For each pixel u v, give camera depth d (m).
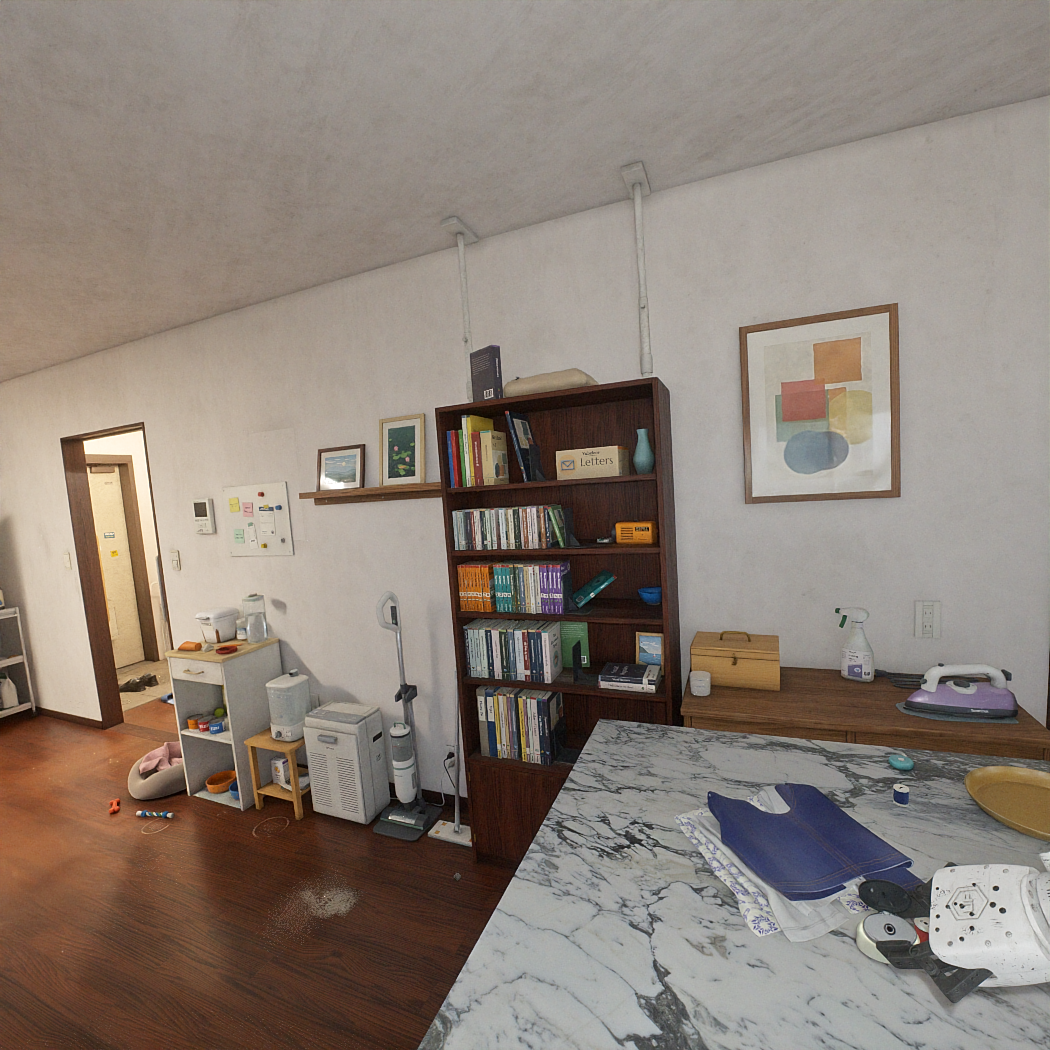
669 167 1.655
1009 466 1.506
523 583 1.859
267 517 2.667
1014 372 1.477
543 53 1.171
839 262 1.614
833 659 1.748
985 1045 0.570
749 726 1.477
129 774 2.670
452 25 1.080
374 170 1.567
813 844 0.900
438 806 2.433
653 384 1.579
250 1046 1.373
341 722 2.314
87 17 0.978
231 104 1.250
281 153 1.451
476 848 2.034
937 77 1.299
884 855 0.854
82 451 3.447
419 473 2.244
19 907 1.911
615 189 1.767
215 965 1.635
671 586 1.731
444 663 2.360
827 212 1.610
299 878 2.015
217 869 2.088
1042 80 1.314
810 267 1.646
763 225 1.683
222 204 1.677
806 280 1.655
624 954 0.736
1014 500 1.510
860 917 0.763
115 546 4.899
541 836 1.006
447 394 2.201
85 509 3.456
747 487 1.770
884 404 1.596
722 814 0.956
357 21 1.052
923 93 1.357
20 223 1.666
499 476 1.906
